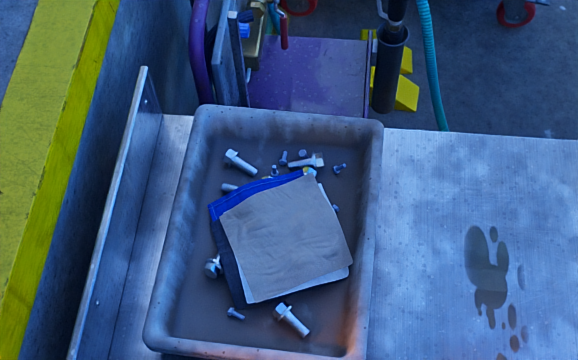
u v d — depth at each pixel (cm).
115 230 102.4
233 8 133.2
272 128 115.9
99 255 97.1
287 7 246.4
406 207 113.5
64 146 99.4
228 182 114.8
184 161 110.7
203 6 118.8
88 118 109.5
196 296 105.5
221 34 126.1
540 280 106.7
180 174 109.8
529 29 243.8
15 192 91.3
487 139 119.3
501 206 113.0
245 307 103.7
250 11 140.3
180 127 122.7
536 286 106.3
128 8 125.0
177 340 96.5
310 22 248.9
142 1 132.9
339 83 159.1
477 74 235.2
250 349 95.6
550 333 102.7
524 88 231.8
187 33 170.4
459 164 117.1
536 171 115.9
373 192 106.6
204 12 118.5
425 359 101.5
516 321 103.8
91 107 110.4
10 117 97.2
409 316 104.7
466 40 242.4
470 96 231.0
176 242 104.4
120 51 122.3
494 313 104.5
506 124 225.2
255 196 109.8
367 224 104.0
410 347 102.5
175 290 103.9
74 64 101.3
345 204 112.1
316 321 102.9
